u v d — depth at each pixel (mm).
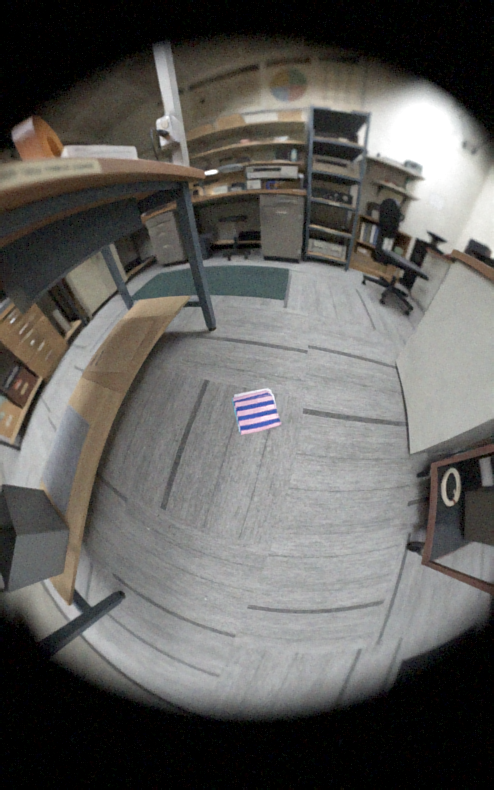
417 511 305
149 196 311
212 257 1801
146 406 709
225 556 351
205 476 542
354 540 329
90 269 1042
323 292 1165
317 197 902
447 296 278
